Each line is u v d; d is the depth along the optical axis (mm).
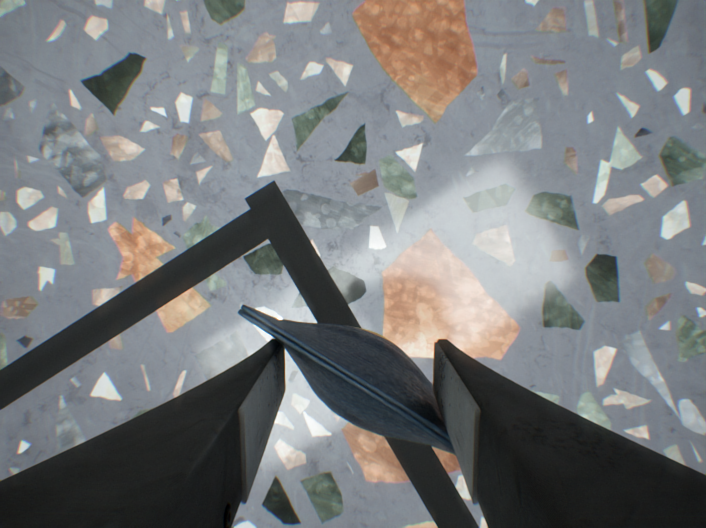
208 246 406
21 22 416
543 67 389
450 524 394
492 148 391
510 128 390
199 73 406
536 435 95
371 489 398
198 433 97
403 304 396
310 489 401
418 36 395
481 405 114
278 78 402
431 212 395
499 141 391
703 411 382
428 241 395
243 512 405
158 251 409
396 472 397
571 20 387
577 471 82
